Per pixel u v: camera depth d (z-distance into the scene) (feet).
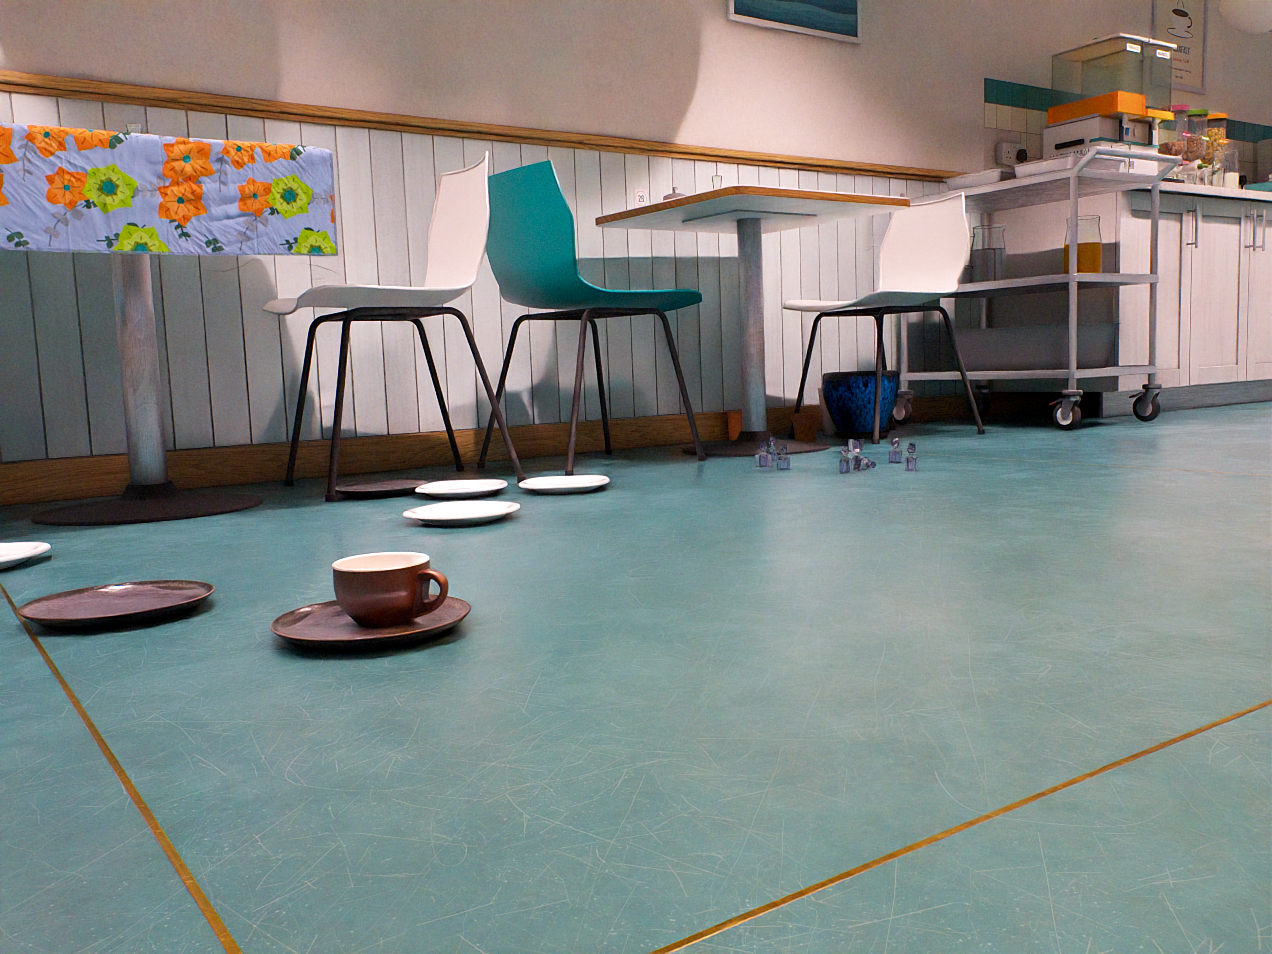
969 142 14.837
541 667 3.422
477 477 9.401
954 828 2.167
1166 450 9.525
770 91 12.786
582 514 6.853
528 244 9.461
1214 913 1.823
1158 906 1.850
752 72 12.614
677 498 7.471
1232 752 2.524
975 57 14.790
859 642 3.579
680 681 3.218
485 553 5.552
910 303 11.907
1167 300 14.357
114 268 7.659
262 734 2.891
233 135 9.387
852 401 11.804
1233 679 3.061
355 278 10.069
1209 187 14.508
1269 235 15.725
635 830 2.210
